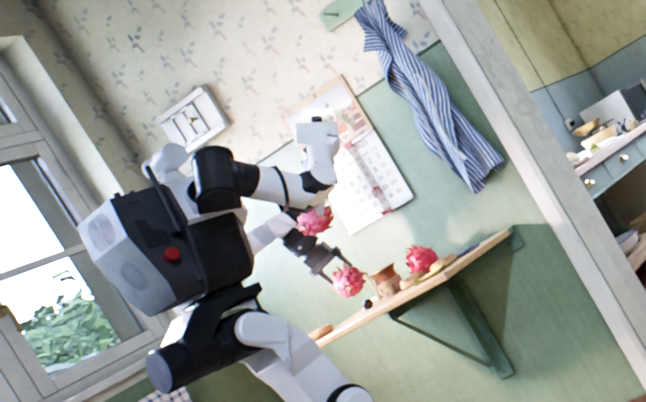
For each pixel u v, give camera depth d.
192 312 2.199
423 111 2.868
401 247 3.090
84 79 3.391
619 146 5.111
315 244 2.829
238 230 2.309
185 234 2.211
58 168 3.286
